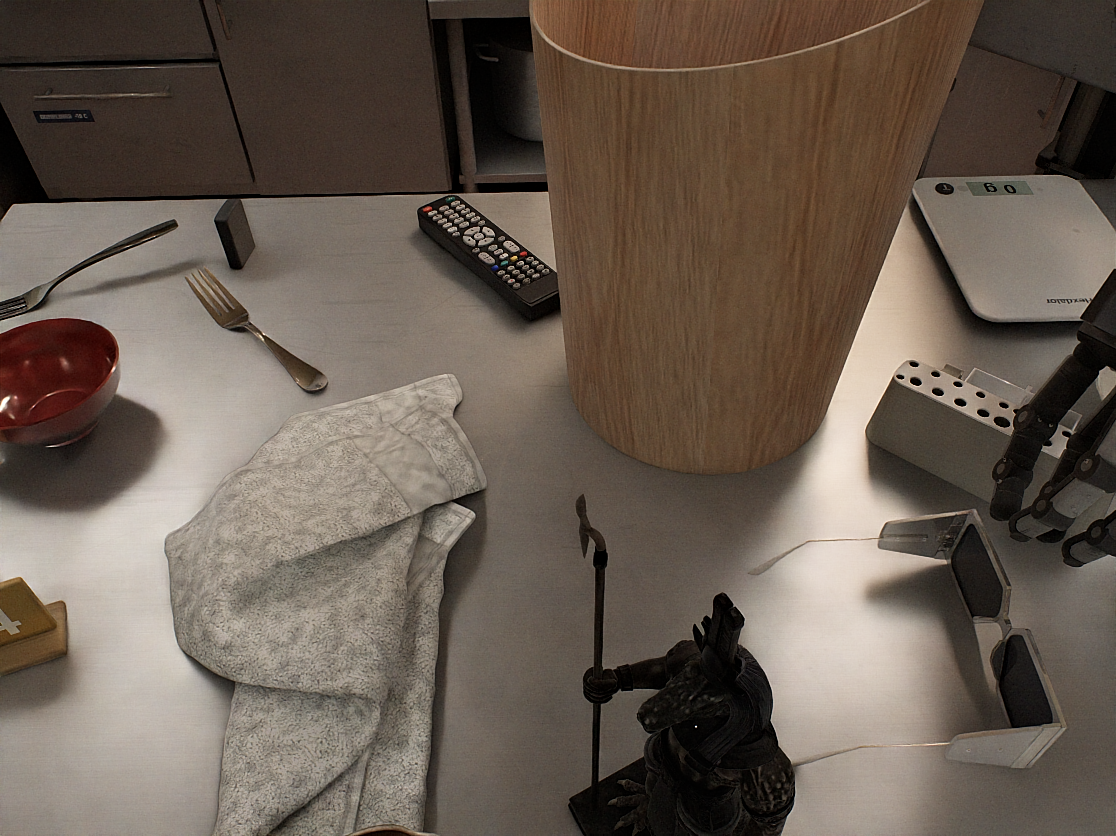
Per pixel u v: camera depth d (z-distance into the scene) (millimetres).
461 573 634
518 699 569
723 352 589
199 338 805
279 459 687
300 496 646
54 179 2208
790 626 602
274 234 911
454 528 638
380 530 636
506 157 2281
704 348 588
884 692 569
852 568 632
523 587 625
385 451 678
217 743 553
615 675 407
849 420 727
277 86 2048
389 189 2245
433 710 565
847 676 577
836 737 550
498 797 528
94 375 746
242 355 789
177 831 518
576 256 599
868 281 594
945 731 551
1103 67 873
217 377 771
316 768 517
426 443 672
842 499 673
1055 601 612
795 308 565
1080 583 621
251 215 934
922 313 815
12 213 942
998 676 563
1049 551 639
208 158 2175
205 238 908
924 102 487
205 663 565
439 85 2078
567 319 671
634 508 670
